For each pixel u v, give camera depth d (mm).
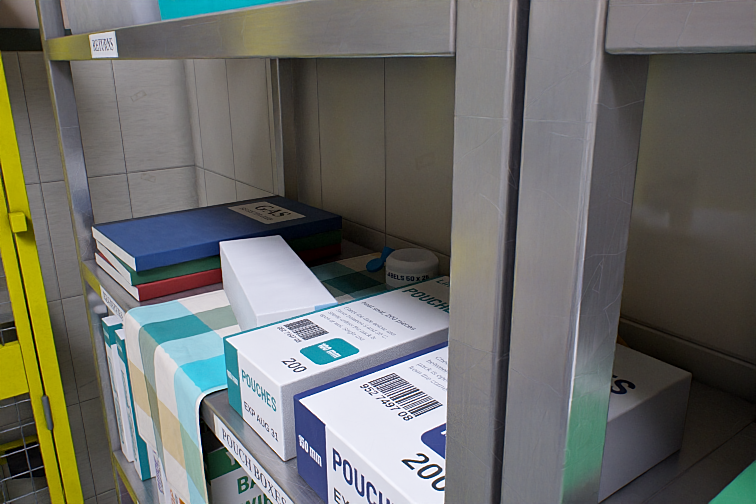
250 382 519
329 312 604
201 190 1676
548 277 219
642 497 449
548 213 214
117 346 976
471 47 228
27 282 1102
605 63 189
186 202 1696
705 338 610
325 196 1151
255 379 509
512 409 247
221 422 554
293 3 323
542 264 220
